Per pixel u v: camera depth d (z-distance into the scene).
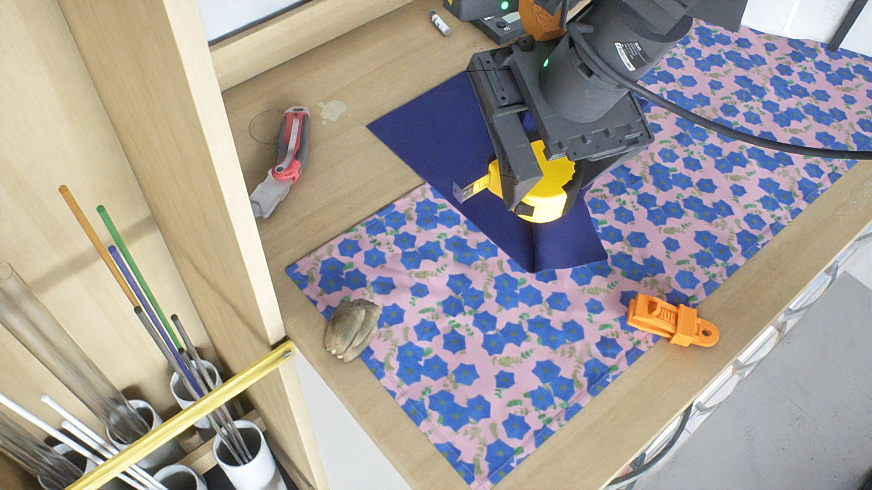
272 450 1.366
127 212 0.866
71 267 0.862
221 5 0.790
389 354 0.650
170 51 0.408
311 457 0.957
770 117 0.856
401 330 0.665
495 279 0.702
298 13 0.839
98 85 0.697
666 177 0.791
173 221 0.772
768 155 0.819
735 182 0.791
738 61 0.916
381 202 0.754
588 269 0.714
